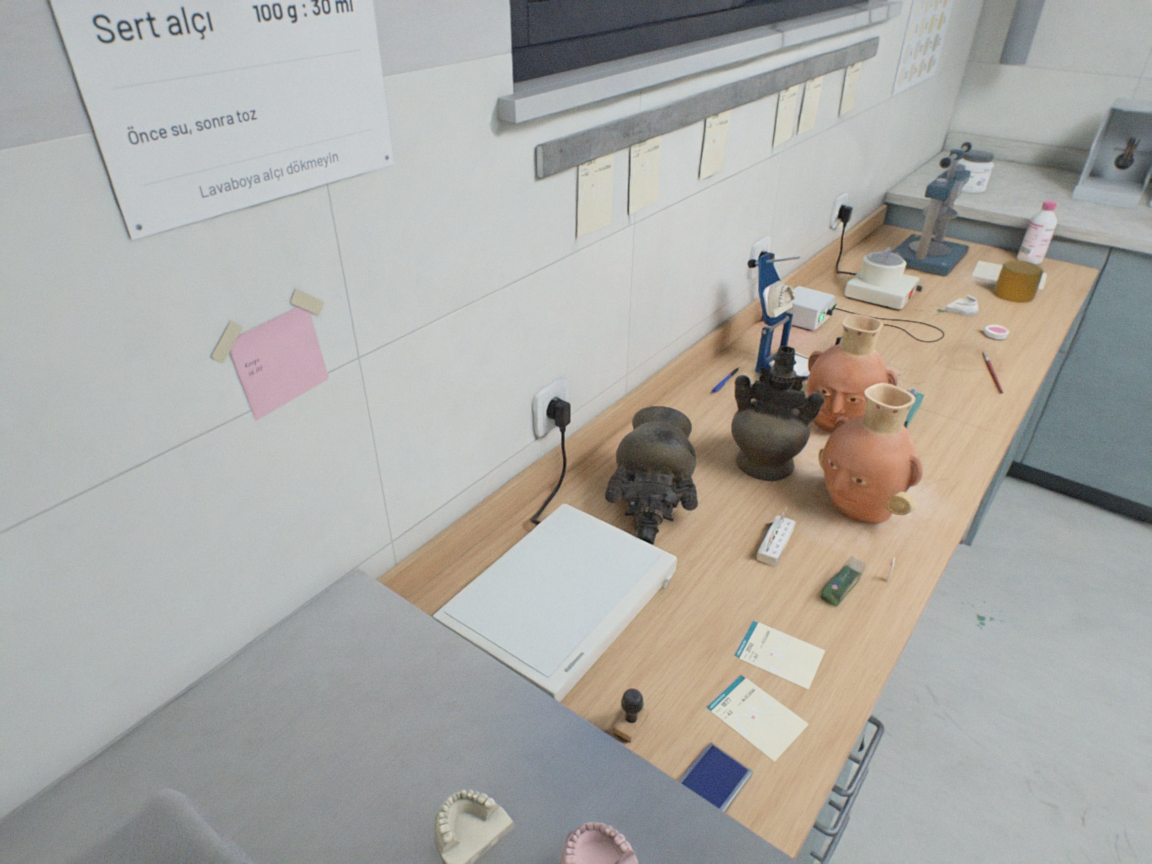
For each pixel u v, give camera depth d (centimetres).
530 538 119.1
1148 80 240.0
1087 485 254.0
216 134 68.9
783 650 105.8
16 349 62.5
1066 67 251.0
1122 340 222.9
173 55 63.8
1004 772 176.7
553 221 113.0
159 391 73.5
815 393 129.5
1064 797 171.8
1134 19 235.5
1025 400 159.2
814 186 192.5
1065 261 222.6
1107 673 199.5
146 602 80.7
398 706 86.9
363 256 87.3
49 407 66.1
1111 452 238.7
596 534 119.8
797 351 176.8
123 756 81.9
